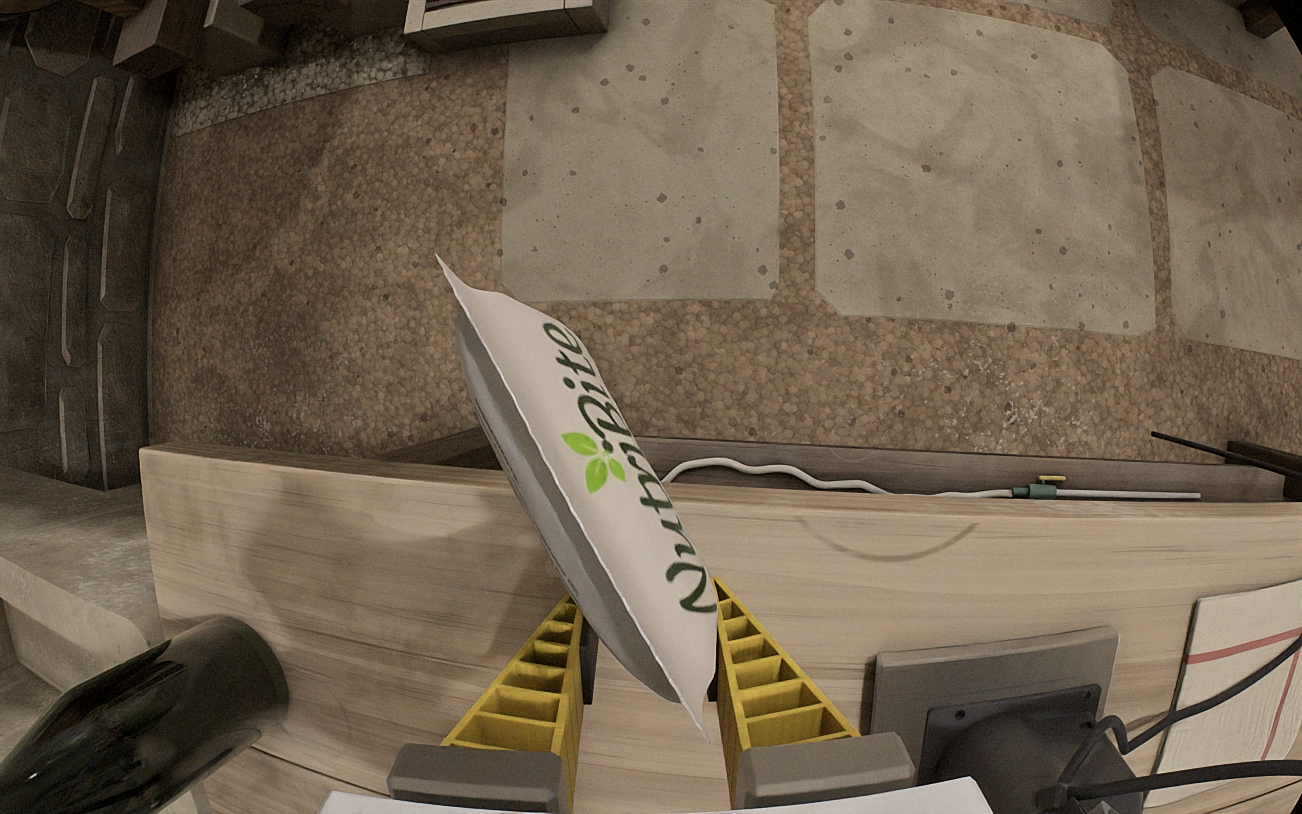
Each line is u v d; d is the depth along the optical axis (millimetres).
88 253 1184
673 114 1118
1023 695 270
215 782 405
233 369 1363
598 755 331
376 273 1263
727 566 307
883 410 1105
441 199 1221
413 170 1226
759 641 143
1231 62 834
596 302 1183
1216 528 251
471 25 1067
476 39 1133
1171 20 863
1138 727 269
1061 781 197
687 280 1146
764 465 934
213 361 1375
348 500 343
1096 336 1007
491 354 93
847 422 1120
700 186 1124
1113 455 1019
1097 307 999
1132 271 974
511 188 1190
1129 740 271
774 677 134
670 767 324
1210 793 257
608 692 325
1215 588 253
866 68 1039
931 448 1094
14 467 997
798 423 1137
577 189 1166
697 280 1143
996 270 1036
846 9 1030
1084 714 257
